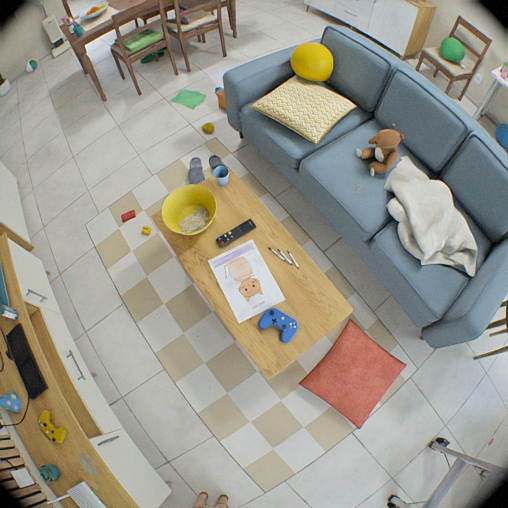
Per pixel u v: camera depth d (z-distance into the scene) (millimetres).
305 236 1803
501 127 1958
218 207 1420
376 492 1239
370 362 1422
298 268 1303
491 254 1263
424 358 1519
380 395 1368
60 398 989
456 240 1209
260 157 2023
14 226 1630
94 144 2157
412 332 1580
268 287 1280
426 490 1194
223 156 2028
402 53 2318
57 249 1835
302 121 1458
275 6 2985
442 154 1311
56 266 1790
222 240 1339
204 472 1342
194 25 2062
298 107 1475
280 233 1365
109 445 1063
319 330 1210
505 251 1118
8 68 2631
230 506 1257
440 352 1522
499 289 1041
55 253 1825
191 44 2632
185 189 1362
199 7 1861
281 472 1330
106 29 1750
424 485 1212
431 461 1273
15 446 837
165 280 1733
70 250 1828
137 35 2000
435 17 1928
